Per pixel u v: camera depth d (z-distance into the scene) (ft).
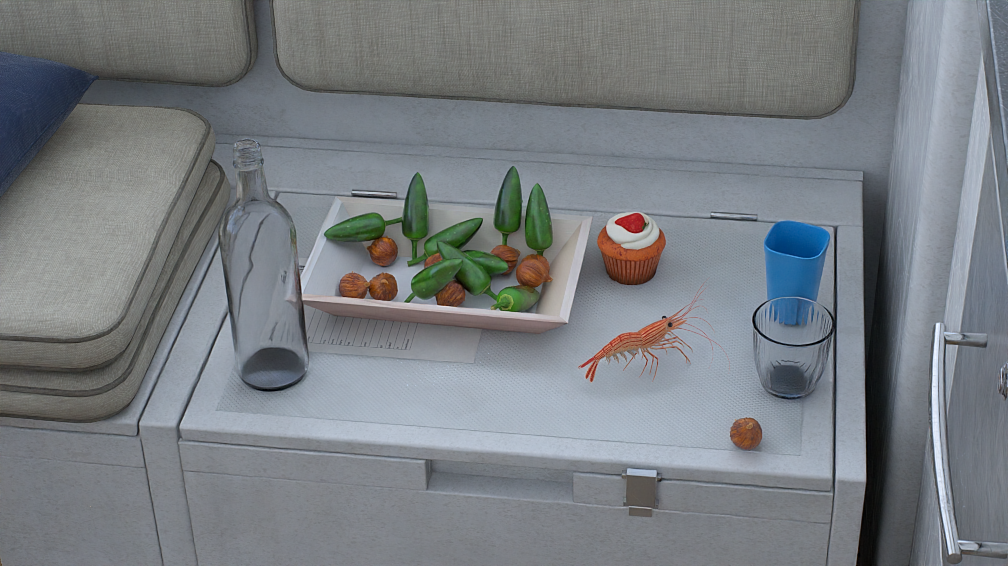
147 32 7.432
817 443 6.278
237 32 7.402
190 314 6.916
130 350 6.507
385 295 6.876
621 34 7.126
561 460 6.263
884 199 7.655
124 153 7.064
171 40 7.436
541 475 6.443
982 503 4.795
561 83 7.287
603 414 6.416
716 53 7.117
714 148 7.627
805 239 6.744
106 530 6.761
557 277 6.896
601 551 6.476
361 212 7.191
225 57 7.455
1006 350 4.541
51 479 6.649
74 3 7.400
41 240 6.595
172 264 6.912
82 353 6.250
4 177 6.615
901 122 7.010
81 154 7.047
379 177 7.621
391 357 6.689
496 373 6.605
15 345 6.257
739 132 7.567
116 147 7.093
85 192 6.866
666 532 6.382
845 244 7.179
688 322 6.813
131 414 6.475
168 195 6.894
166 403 6.513
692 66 7.157
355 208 7.195
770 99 7.202
